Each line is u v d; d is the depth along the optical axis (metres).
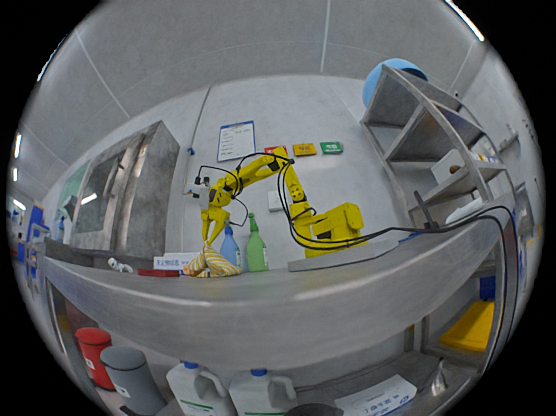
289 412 0.155
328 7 0.538
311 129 0.907
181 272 0.469
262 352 0.052
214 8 0.492
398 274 0.061
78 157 1.192
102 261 0.620
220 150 0.853
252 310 0.060
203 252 0.347
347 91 1.120
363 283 0.062
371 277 0.063
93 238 0.389
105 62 0.441
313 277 0.114
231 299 0.064
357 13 0.534
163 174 0.723
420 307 0.052
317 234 0.267
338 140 0.867
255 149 0.842
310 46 0.953
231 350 0.052
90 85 0.520
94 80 0.512
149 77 0.891
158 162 0.678
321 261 0.190
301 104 1.020
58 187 1.077
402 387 0.138
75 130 0.807
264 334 0.055
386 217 0.676
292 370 0.433
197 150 0.887
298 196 0.283
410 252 0.090
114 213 0.430
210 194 0.366
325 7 0.543
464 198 0.679
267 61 1.094
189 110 1.092
